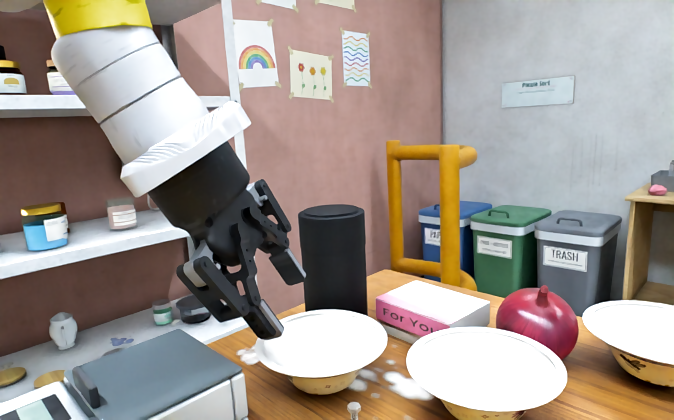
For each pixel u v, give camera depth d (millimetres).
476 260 2538
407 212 2907
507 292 2440
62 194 1478
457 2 2856
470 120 2939
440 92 3033
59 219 1139
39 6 1315
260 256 2091
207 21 1777
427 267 2433
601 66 2356
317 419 392
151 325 1549
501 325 457
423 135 2943
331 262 510
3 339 1405
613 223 2197
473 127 2933
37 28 1380
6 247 1183
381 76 2574
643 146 2289
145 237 1243
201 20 1758
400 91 2716
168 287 1781
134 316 1634
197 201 325
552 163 2621
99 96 295
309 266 523
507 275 2418
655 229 2317
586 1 2351
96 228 1366
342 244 506
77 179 1505
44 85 1409
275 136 2078
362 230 525
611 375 434
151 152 274
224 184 332
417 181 2950
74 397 365
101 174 1558
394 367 468
